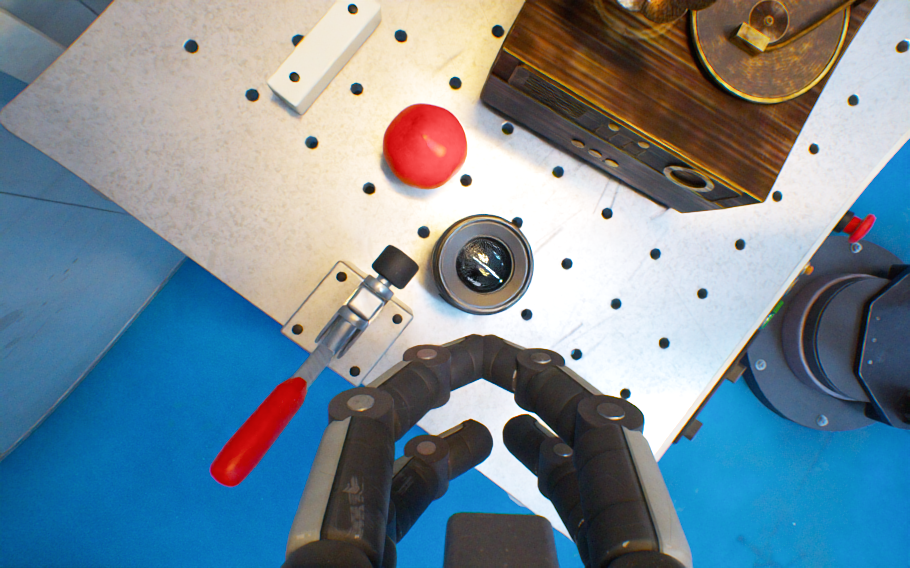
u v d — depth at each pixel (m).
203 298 1.088
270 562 1.124
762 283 0.407
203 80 0.347
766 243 0.407
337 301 0.316
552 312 0.385
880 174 1.294
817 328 1.131
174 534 1.096
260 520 1.118
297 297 0.360
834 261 1.234
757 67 0.291
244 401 1.106
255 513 1.116
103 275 0.819
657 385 0.398
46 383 0.936
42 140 0.336
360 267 0.365
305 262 0.360
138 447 1.080
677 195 0.353
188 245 0.349
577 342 0.388
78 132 0.338
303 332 0.314
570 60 0.283
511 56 0.282
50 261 0.673
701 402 0.539
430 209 0.370
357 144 0.362
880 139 0.417
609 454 0.121
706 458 1.255
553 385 0.153
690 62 0.292
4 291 0.647
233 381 1.102
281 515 1.124
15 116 0.334
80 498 1.070
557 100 0.301
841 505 1.307
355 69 0.360
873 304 1.126
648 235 0.393
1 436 0.965
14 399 0.887
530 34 0.280
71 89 0.337
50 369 0.906
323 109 0.358
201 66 0.347
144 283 0.983
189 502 1.097
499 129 0.375
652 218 0.393
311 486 0.109
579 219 0.386
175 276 1.080
